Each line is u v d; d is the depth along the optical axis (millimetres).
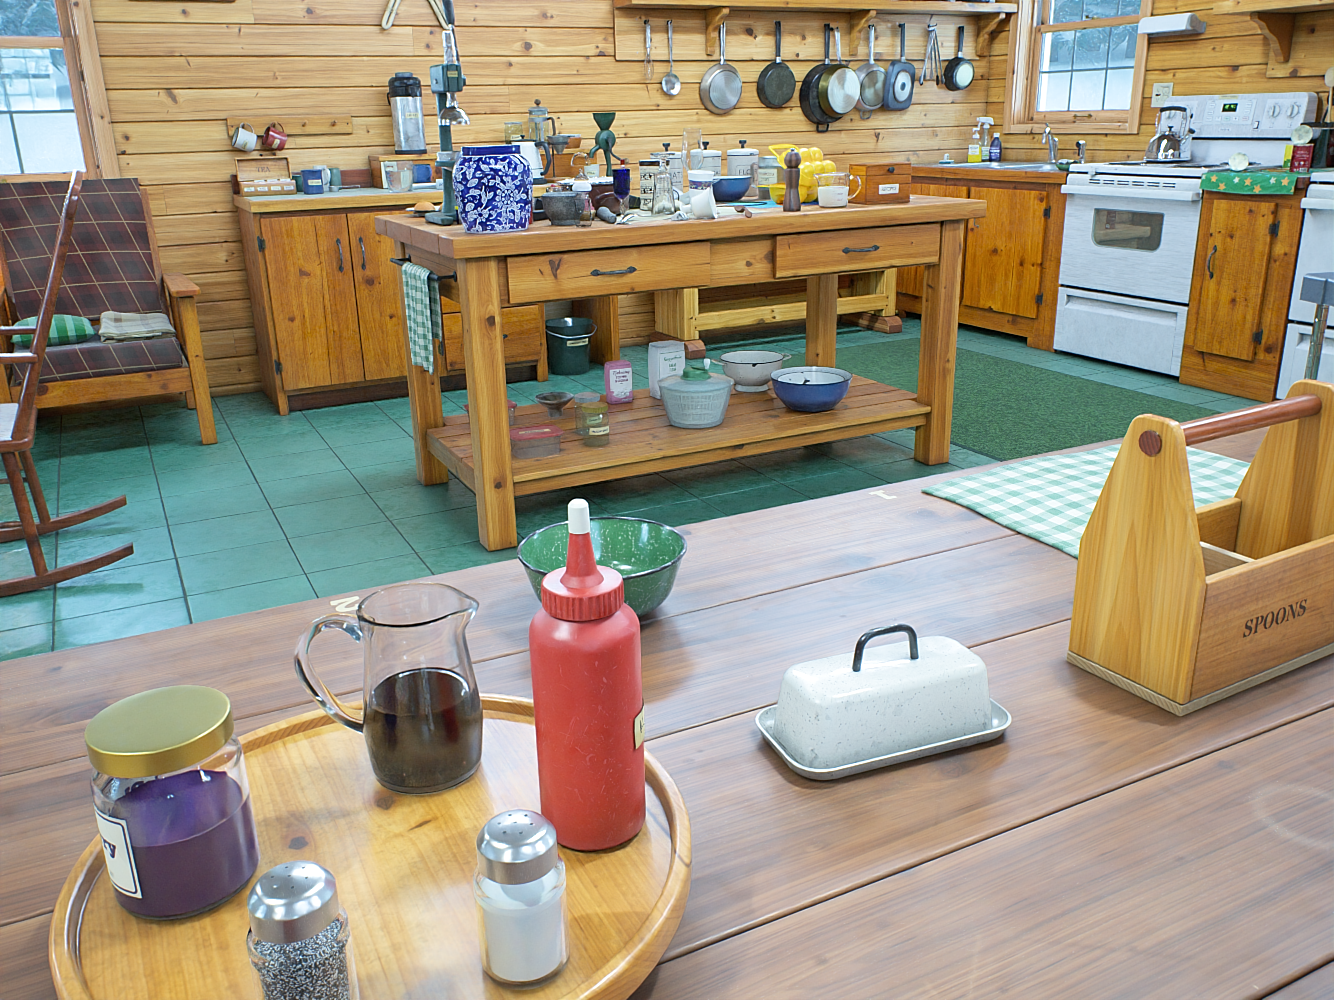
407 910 571
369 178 5179
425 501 3663
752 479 3801
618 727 590
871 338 6105
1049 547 1132
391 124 5174
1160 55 5563
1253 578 811
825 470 3877
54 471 4087
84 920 570
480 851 502
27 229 4433
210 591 2998
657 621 988
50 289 2848
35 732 831
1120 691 851
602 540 1060
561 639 572
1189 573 784
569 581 580
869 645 934
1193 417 4394
